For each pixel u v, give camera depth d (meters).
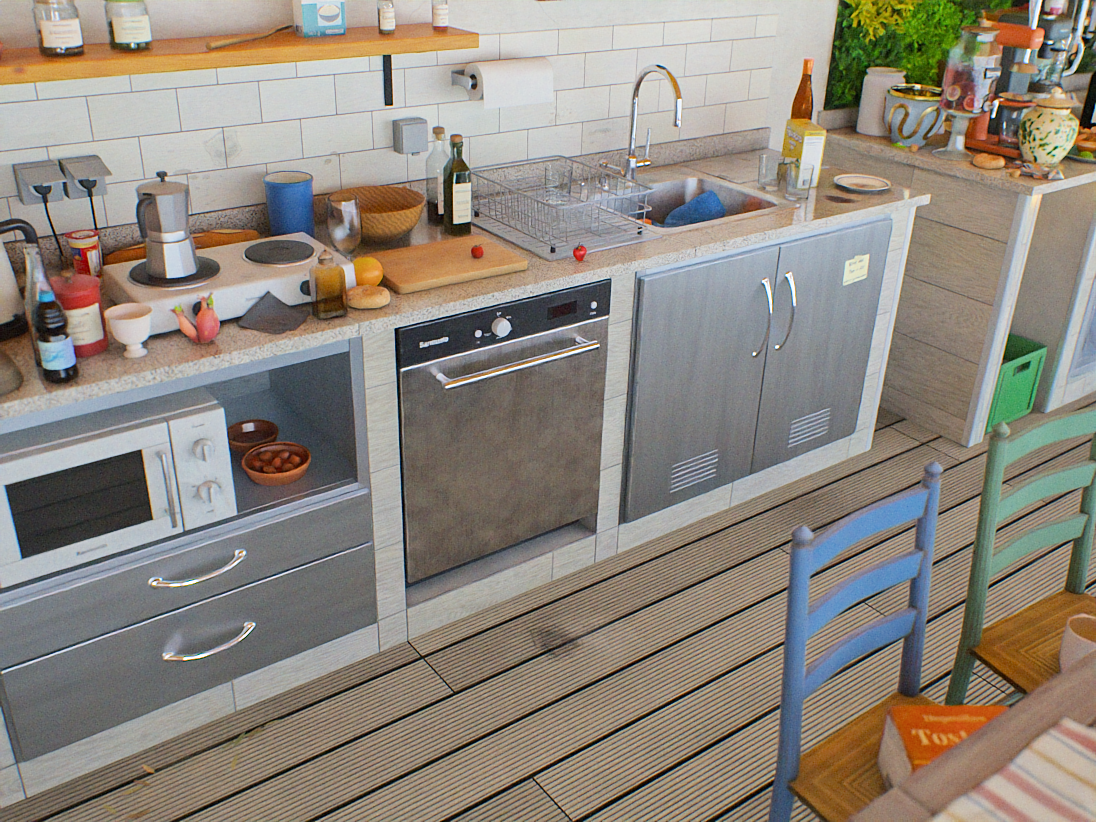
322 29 2.501
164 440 2.076
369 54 2.491
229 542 2.234
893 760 1.683
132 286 2.149
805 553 1.573
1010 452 1.931
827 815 1.670
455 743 2.383
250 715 2.443
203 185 2.593
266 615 2.366
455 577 2.768
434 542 2.599
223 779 2.274
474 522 2.654
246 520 2.262
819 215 2.993
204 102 2.518
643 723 2.455
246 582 2.299
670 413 2.917
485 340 2.444
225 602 2.287
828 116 3.826
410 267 2.451
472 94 2.857
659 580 2.949
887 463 3.572
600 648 2.689
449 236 2.732
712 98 3.474
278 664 2.469
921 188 3.574
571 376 2.657
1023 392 3.840
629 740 2.408
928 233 3.596
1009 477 3.512
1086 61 4.653
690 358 2.878
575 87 3.135
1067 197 3.667
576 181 3.242
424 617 2.691
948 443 3.711
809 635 1.665
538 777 2.303
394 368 2.340
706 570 2.998
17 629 2.028
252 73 2.559
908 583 2.970
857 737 1.815
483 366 2.476
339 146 2.765
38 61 2.115
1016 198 3.308
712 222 2.895
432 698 2.509
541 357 2.499
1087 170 3.422
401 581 2.598
